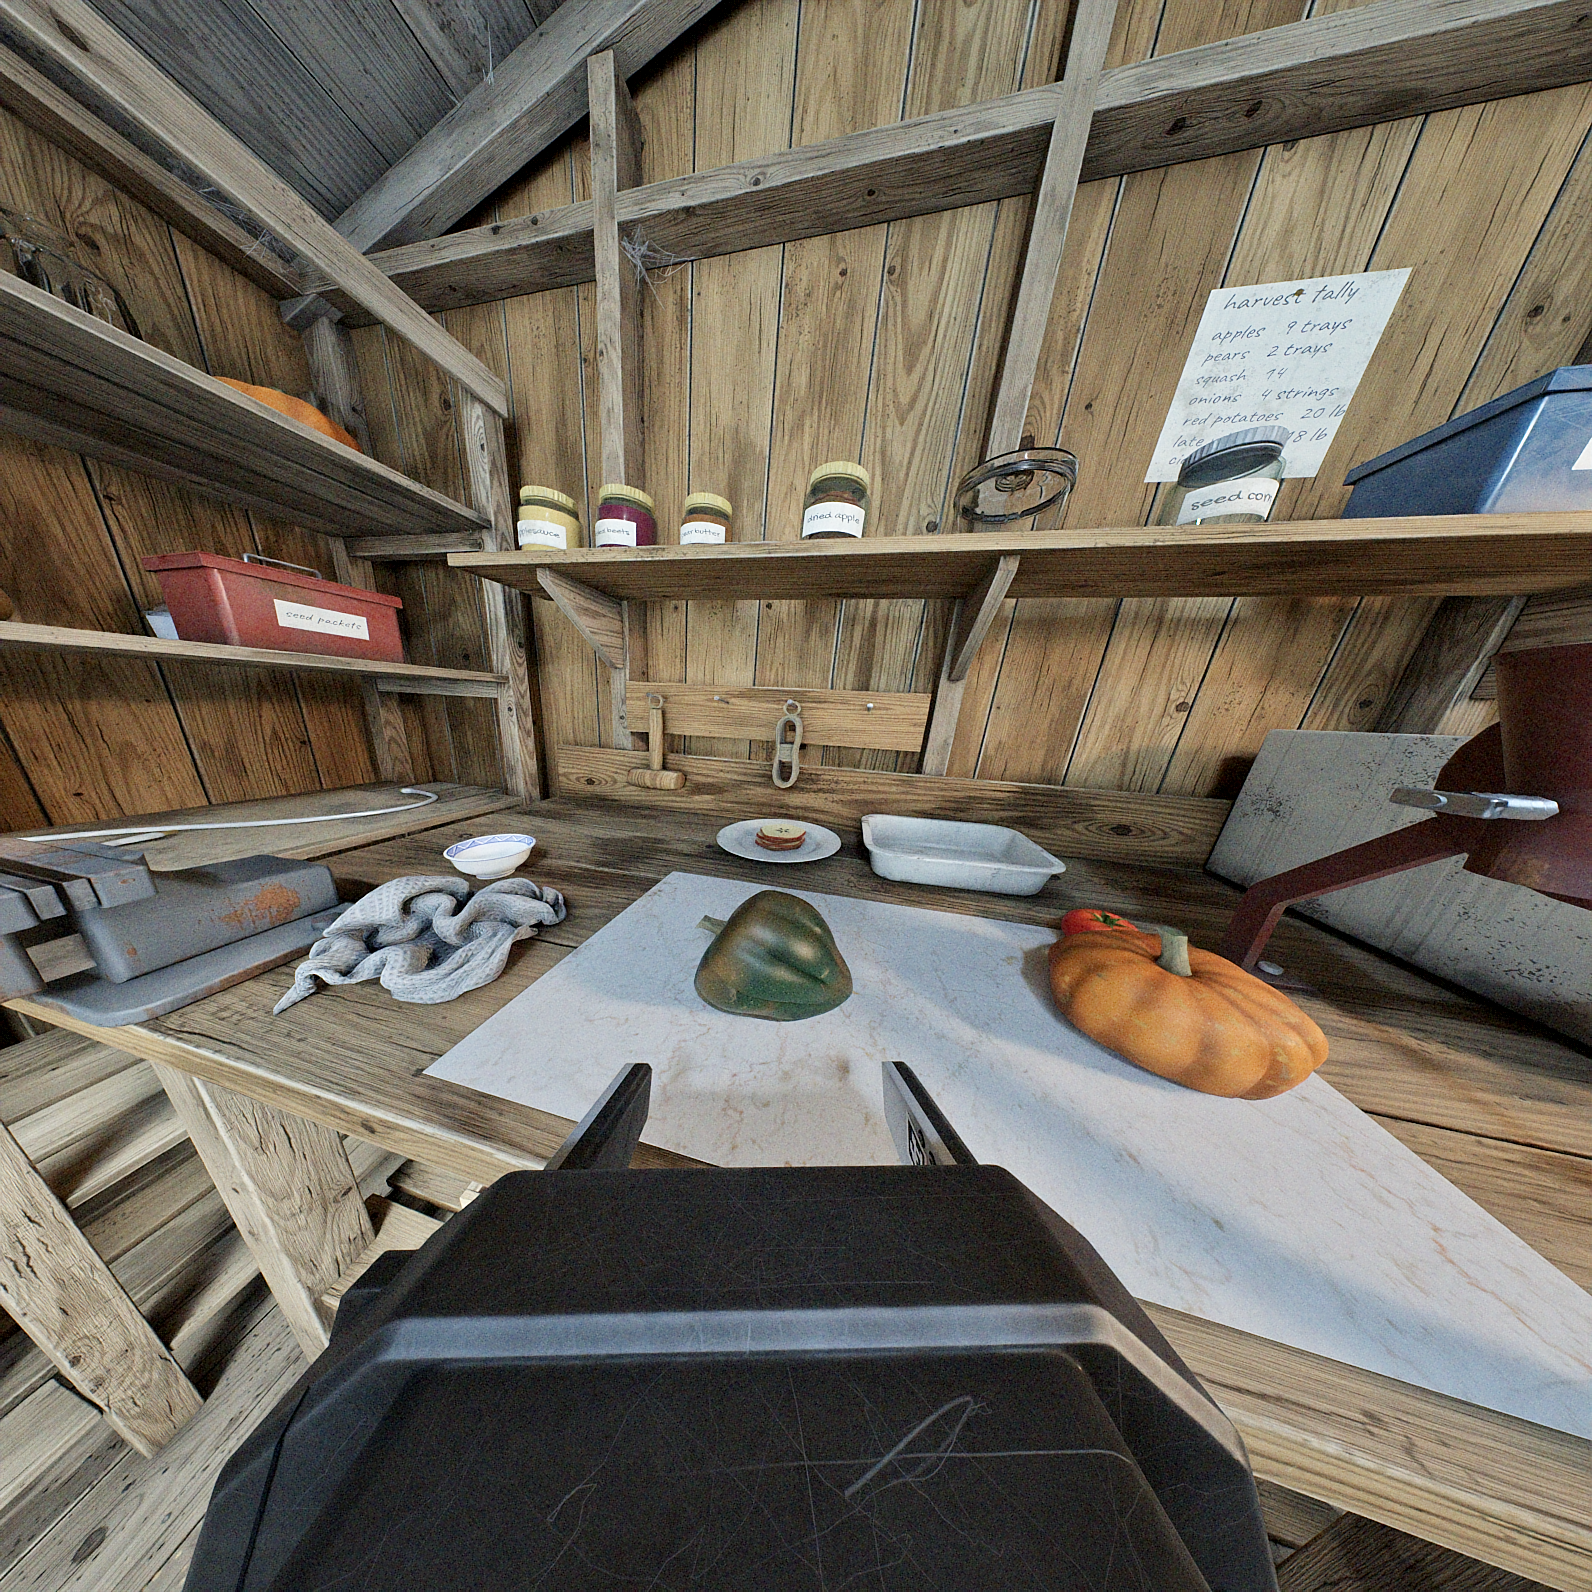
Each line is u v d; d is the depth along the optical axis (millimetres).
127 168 492
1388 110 394
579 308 610
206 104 486
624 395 580
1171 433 498
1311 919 437
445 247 574
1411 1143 199
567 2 473
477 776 916
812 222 509
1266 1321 135
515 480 706
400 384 706
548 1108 192
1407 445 365
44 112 447
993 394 514
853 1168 69
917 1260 54
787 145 507
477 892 363
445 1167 186
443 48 486
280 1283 424
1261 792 490
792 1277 51
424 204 571
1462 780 218
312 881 321
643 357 607
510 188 588
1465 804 165
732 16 487
